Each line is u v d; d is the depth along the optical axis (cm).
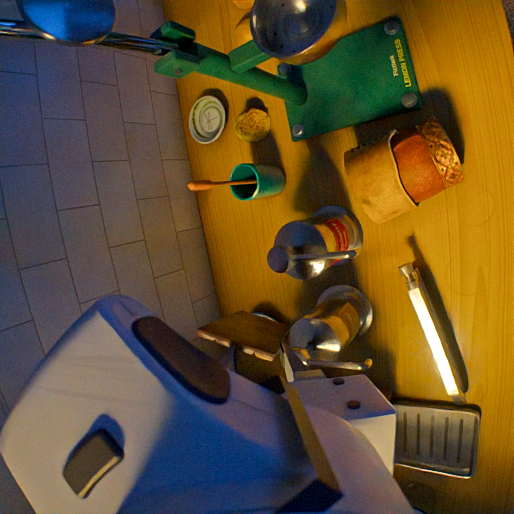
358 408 12.6
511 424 38.4
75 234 45.1
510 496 39.7
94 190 47.9
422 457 48.1
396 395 49.4
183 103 62.8
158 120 58.8
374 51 38.2
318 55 24.7
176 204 61.9
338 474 5.9
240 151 57.2
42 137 40.9
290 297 58.1
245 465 5.7
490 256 36.9
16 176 37.9
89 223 47.1
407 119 39.4
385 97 39.3
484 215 36.4
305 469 5.8
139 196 55.0
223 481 5.6
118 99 51.5
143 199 55.7
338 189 48.0
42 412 6.9
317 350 42.0
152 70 57.6
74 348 7.0
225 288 67.5
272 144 52.9
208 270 67.9
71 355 7.0
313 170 49.7
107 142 49.9
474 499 43.6
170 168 61.0
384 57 37.7
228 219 62.6
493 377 39.3
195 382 6.9
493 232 36.1
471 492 43.8
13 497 33.3
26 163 39.1
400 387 48.7
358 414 12.1
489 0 29.0
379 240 46.0
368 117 41.4
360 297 49.4
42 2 15.2
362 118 41.9
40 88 40.2
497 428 39.8
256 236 59.5
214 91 57.4
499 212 35.2
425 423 46.7
